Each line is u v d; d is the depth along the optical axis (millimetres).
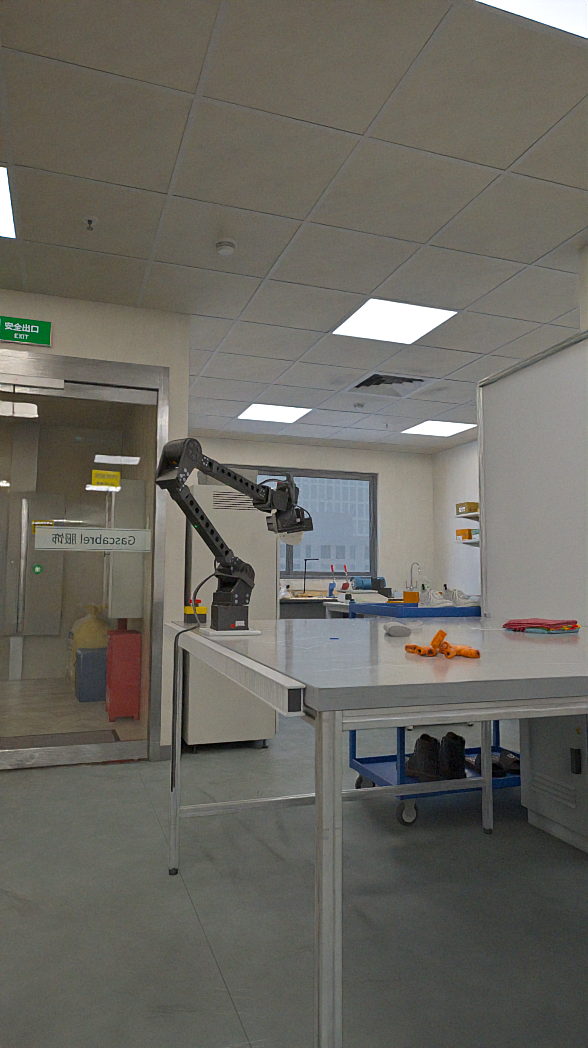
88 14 1862
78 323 3750
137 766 3568
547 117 2264
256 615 3991
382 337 4318
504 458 2684
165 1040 1454
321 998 902
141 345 3857
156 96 2176
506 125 2305
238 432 7155
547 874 2287
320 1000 905
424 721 985
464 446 7714
